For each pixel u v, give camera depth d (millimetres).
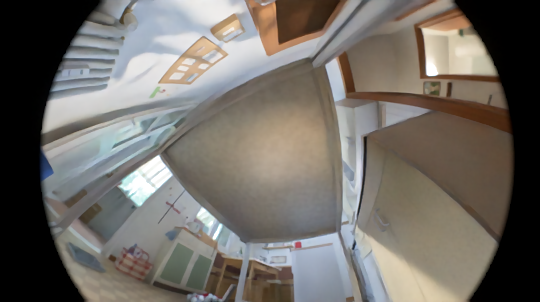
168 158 581
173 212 1326
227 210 843
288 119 460
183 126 439
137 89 490
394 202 319
